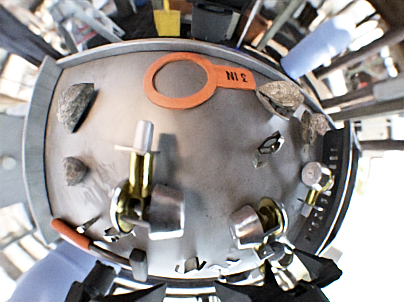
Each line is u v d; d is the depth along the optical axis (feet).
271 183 0.464
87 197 0.336
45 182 0.256
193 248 0.429
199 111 0.399
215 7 0.174
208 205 0.423
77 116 0.274
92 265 0.664
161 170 0.392
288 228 0.533
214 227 0.435
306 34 3.183
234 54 0.346
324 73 3.150
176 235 0.239
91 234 0.338
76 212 0.319
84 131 0.321
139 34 2.388
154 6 1.394
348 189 0.492
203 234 0.430
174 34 2.558
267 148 0.371
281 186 0.478
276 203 0.311
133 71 0.342
